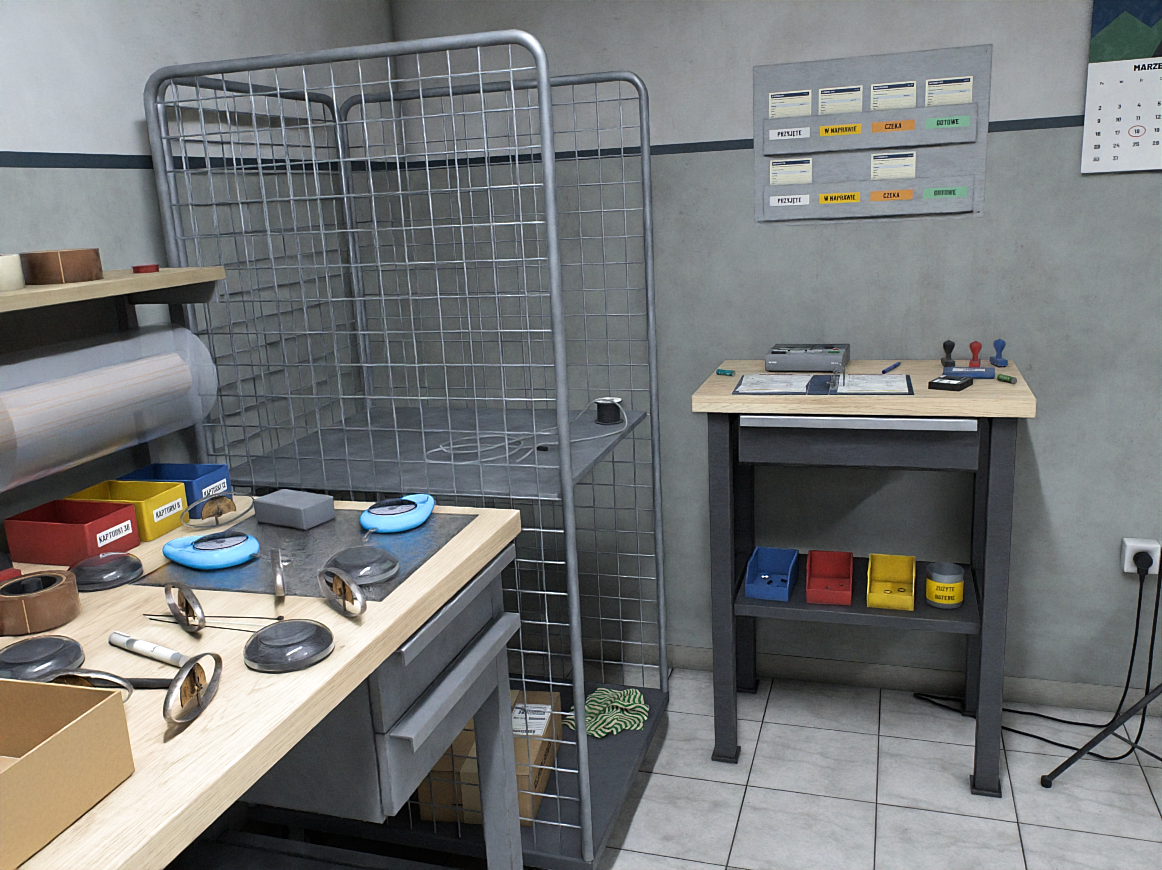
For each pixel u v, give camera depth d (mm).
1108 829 2165
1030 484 2548
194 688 1041
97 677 1118
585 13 2601
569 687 2564
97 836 849
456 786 2013
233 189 2124
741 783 2395
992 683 2237
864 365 2498
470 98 2751
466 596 1454
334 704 1120
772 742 2562
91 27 1746
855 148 2464
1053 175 2362
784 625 2847
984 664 2232
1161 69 2234
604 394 2843
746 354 2690
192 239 2005
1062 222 2381
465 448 2090
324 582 1324
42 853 831
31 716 954
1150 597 2527
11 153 1595
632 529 2920
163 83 1815
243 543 1483
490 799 1732
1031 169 2373
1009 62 2333
